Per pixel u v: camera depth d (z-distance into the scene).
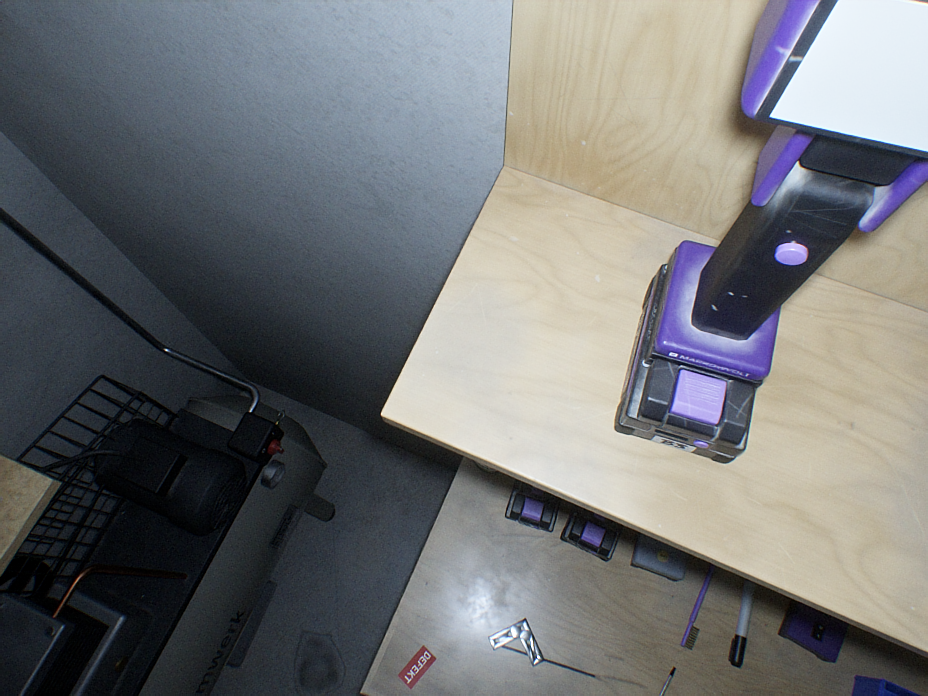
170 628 1.341
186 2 0.557
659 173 0.481
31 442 1.321
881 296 0.498
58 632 1.083
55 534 1.498
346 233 0.825
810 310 0.495
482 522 1.047
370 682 0.971
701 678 0.965
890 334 0.487
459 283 0.509
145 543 1.395
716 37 0.369
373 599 1.856
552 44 0.419
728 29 0.362
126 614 1.245
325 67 0.555
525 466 0.458
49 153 1.015
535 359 0.486
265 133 0.692
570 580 1.014
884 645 0.976
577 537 0.977
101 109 0.805
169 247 1.187
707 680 0.964
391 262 0.846
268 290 1.168
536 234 0.523
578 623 0.993
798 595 0.427
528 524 1.020
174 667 1.376
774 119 0.234
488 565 1.024
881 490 0.448
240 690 1.784
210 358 1.828
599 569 1.019
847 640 0.979
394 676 0.973
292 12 0.513
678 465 0.457
